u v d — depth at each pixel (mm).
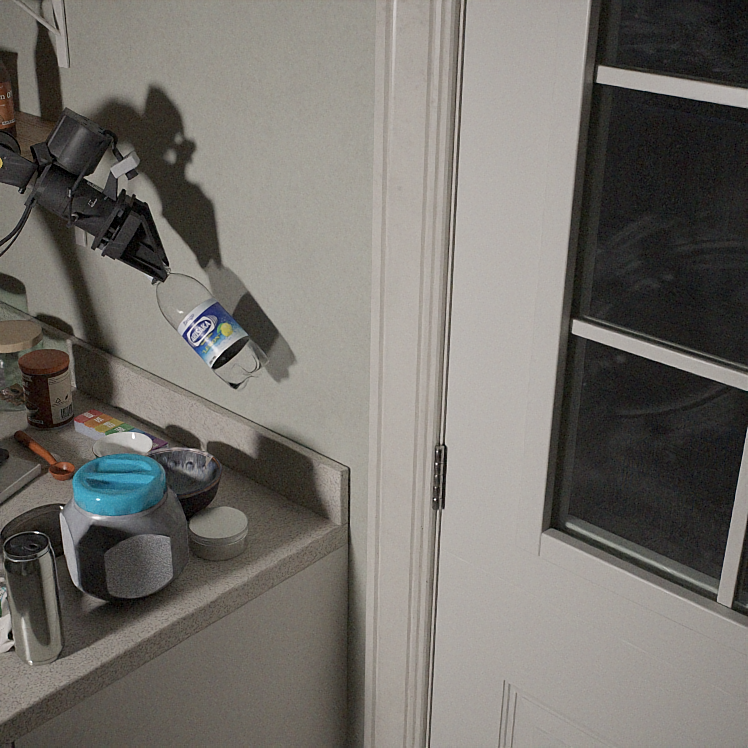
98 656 1380
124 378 1915
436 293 1389
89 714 1381
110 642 1404
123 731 1436
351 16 1359
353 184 1443
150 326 1851
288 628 1630
